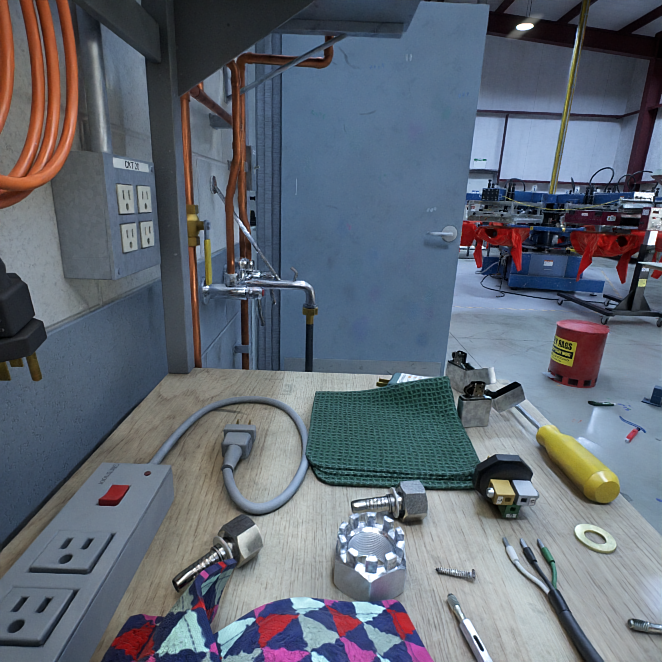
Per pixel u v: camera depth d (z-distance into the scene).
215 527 0.331
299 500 0.365
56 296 0.419
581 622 0.267
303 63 1.054
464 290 6.045
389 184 2.201
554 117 11.596
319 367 2.485
